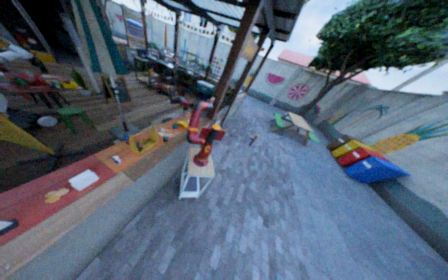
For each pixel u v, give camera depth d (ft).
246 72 8.472
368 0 11.720
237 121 15.105
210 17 11.390
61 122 7.391
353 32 13.028
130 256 4.050
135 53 17.920
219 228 5.351
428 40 10.505
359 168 11.642
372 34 12.555
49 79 6.793
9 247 1.960
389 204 10.331
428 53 10.886
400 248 7.542
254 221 6.032
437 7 10.481
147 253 4.193
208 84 16.641
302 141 16.038
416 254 7.592
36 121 6.529
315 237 6.376
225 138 11.221
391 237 7.939
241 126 14.288
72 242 2.545
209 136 3.472
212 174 4.161
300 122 14.889
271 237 5.710
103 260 3.867
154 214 5.063
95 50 4.574
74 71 9.082
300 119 16.081
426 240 8.523
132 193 3.550
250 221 5.979
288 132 17.189
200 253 4.558
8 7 10.387
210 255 4.602
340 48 14.728
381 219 8.881
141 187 3.857
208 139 3.555
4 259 1.889
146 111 10.946
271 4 5.019
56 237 2.092
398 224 9.016
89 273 3.666
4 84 5.585
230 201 6.481
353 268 5.877
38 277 2.373
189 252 4.494
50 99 8.678
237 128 13.557
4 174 4.908
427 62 12.115
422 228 8.803
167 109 12.357
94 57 4.641
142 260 4.052
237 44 4.488
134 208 4.364
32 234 2.073
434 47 10.456
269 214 6.561
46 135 6.501
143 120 9.784
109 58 4.745
